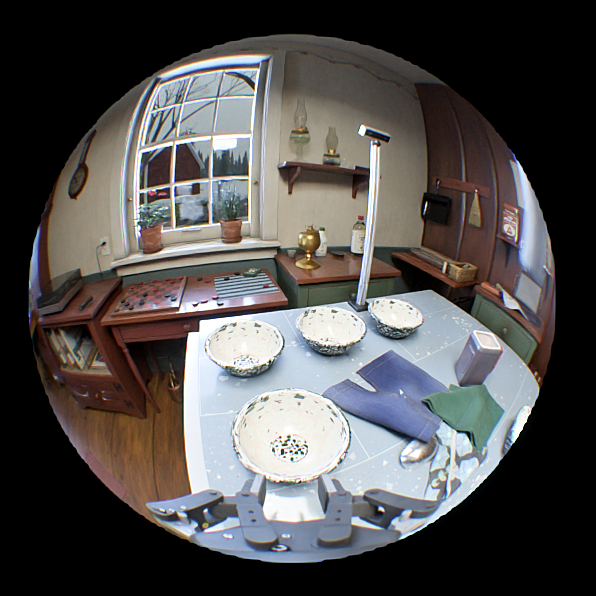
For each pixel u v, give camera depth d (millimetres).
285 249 1312
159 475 676
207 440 278
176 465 780
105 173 724
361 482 218
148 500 456
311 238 1014
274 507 185
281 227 1256
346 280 1048
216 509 70
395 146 1189
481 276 1089
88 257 897
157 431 950
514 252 756
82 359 806
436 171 1254
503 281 895
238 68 755
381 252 1539
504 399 272
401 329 488
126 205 937
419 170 1326
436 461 210
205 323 577
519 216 617
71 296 711
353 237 1286
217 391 376
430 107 929
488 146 606
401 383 385
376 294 1149
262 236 1243
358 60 712
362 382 408
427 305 711
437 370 419
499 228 847
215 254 1187
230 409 342
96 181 714
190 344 497
